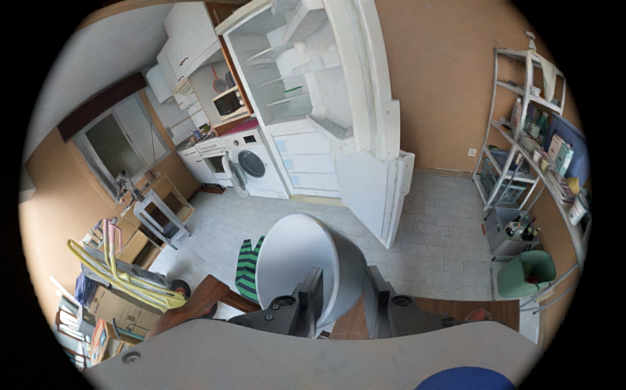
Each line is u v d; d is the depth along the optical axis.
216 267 1.380
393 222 0.796
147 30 0.628
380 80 0.346
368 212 0.985
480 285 0.625
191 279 1.328
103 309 0.465
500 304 0.158
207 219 1.990
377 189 0.771
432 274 0.842
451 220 1.050
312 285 0.078
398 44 0.812
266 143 1.368
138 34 0.582
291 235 0.147
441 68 0.781
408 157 0.546
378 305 0.061
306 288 0.072
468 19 0.350
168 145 2.057
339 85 0.546
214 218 1.960
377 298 0.063
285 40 0.535
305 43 0.605
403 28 0.695
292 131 1.173
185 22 0.633
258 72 1.047
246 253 1.418
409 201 1.334
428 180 1.432
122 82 1.057
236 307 0.279
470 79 0.697
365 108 0.442
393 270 0.969
